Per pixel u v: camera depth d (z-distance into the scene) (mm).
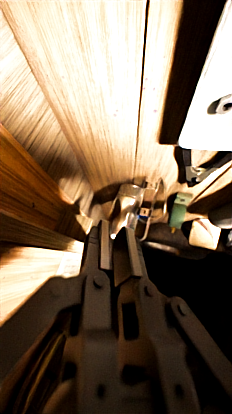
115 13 123
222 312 1318
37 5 135
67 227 321
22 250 251
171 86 156
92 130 254
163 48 132
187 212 421
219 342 1249
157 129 209
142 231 606
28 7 138
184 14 111
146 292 66
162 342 51
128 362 59
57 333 466
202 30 115
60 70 180
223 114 153
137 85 167
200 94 149
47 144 260
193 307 1375
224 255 1483
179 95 161
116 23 128
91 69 168
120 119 215
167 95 165
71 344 55
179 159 246
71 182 375
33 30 153
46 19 141
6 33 159
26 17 145
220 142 177
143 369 64
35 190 243
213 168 225
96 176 410
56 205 314
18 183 208
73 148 324
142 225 623
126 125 221
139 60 146
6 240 81
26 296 296
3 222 76
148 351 51
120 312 76
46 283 54
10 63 170
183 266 1442
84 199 485
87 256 75
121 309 76
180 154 236
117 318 1468
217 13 106
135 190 370
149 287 68
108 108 205
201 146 183
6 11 146
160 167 281
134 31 129
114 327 1445
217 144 178
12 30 159
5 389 310
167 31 122
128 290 74
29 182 227
